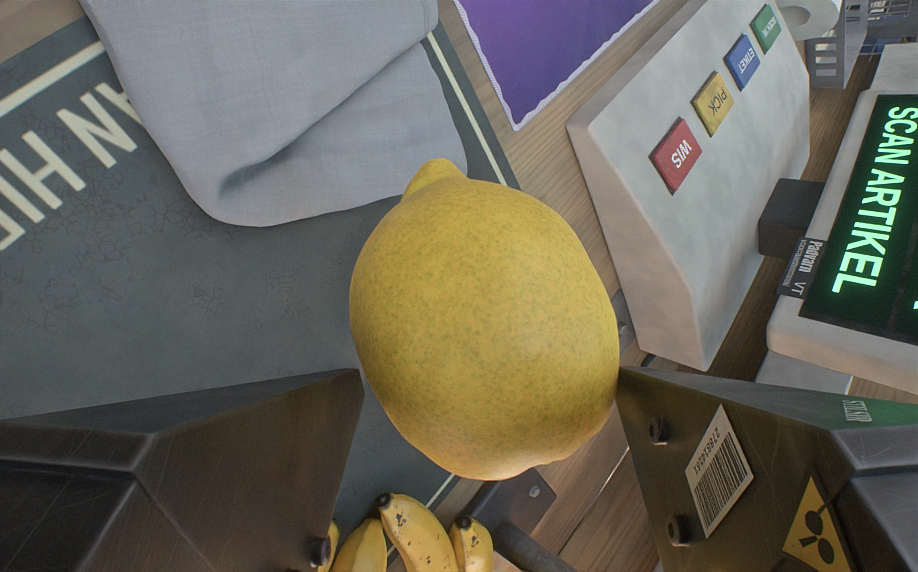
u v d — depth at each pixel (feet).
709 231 1.212
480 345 0.341
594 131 1.011
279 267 0.675
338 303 0.755
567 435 0.363
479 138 0.880
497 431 0.348
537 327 0.345
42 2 0.425
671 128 1.140
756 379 1.571
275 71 0.523
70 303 0.498
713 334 1.362
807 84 1.637
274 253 0.665
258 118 0.523
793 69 1.560
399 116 0.712
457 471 0.383
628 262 1.260
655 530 0.321
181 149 0.489
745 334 1.838
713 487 0.235
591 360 0.366
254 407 0.236
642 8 1.176
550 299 0.357
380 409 0.860
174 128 0.479
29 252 0.460
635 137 1.075
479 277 0.352
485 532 0.986
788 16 1.682
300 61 0.547
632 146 1.068
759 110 1.399
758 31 1.406
